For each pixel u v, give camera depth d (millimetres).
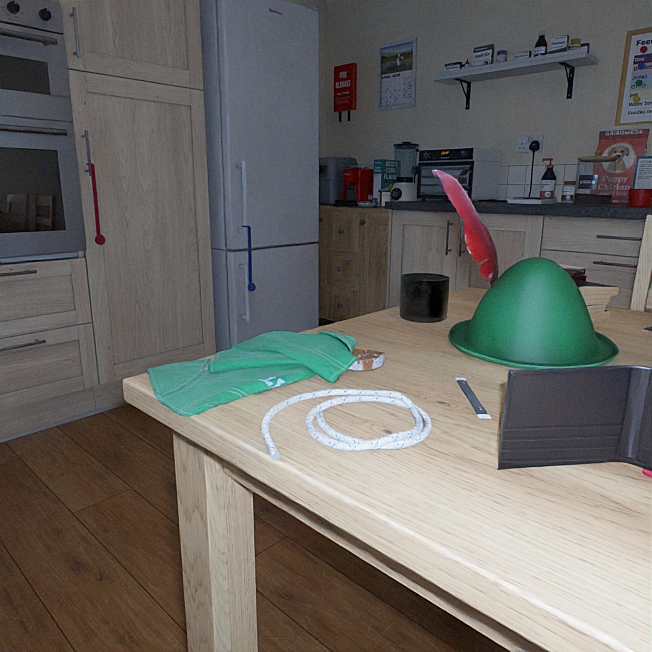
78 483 1759
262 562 1393
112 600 1263
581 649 280
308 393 571
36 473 1819
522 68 2589
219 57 2309
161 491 1716
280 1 2443
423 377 641
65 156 1949
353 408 549
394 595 1283
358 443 455
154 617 1213
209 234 2495
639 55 2360
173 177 2318
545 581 308
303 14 2555
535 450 425
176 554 1422
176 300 2435
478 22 2846
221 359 696
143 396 597
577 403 411
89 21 1960
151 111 2193
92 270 2120
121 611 1230
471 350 737
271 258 2673
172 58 2221
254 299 2638
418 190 2831
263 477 459
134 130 2155
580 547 338
